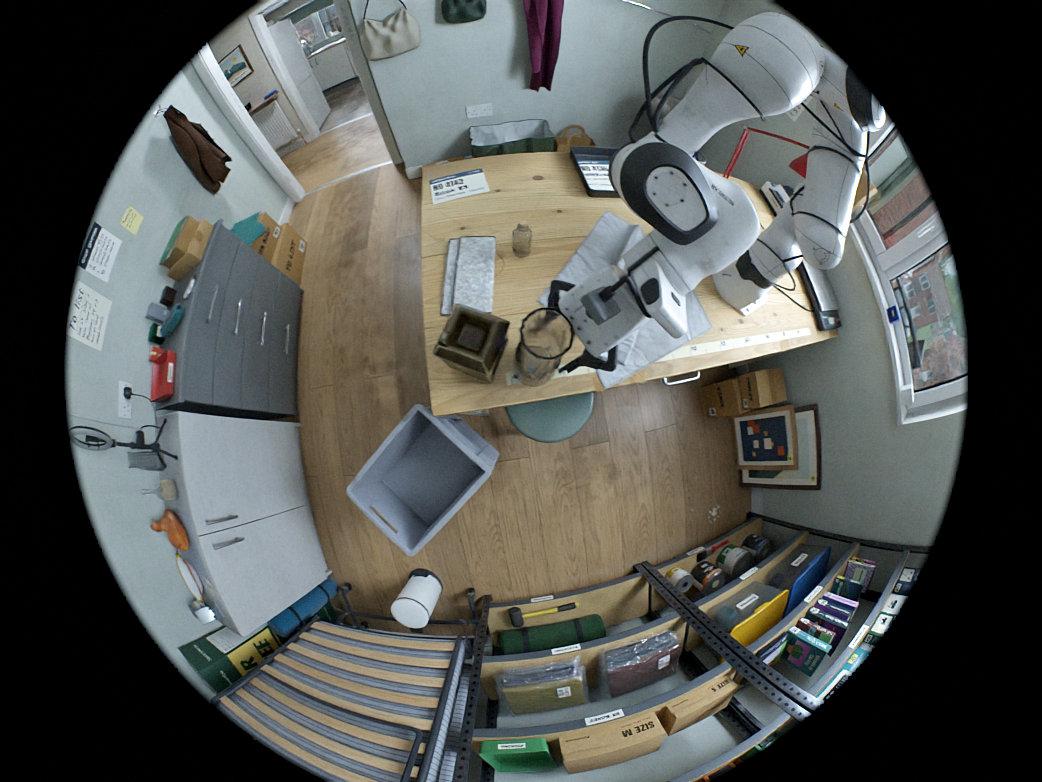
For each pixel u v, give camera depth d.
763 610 0.441
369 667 0.474
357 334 1.321
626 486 1.202
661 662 0.481
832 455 0.628
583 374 0.535
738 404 1.019
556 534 1.158
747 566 0.848
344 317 1.338
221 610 0.300
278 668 0.280
